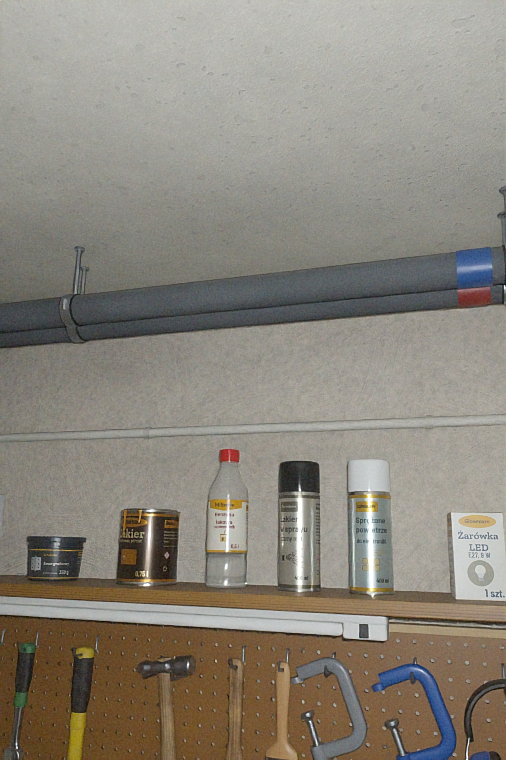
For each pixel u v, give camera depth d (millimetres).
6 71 697
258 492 1142
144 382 1270
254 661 1049
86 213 996
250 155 839
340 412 1131
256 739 1019
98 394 1296
